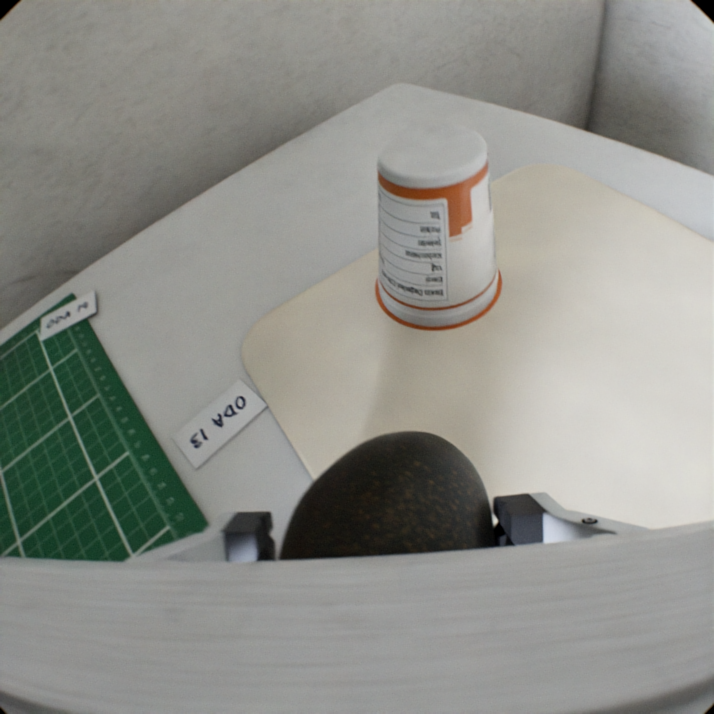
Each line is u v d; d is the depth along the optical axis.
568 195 0.262
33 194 0.330
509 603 0.055
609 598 0.053
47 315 0.287
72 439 0.218
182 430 0.210
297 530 0.111
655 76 0.729
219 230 0.311
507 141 0.313
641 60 0.728
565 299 0.214
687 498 0.148
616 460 0.163
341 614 0.056
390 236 0.192
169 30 0.327
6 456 0.220
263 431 0.203
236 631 0.053
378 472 0.108
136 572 0.070
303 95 0.446
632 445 0.165
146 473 0.198
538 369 0.193
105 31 0.296
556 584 0.058
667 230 0.229
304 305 0.246
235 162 0.440
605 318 0.203
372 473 0.108
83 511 0.191
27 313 0.301
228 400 0.216
